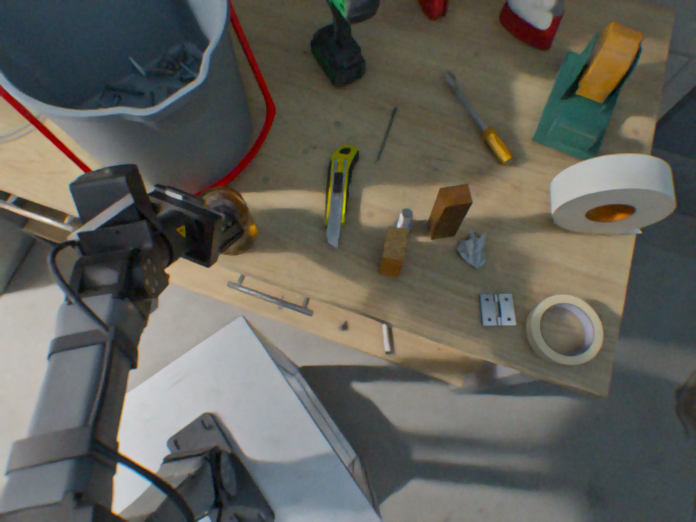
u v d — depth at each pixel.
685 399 1.548
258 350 0.750
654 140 1.464
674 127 1.390
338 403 1.547
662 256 1.706
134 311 0.420
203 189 0.788
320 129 0.832
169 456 0.572
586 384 0.695
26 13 0.685
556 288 0.741
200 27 0.786
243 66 0.875
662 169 0.637
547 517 1.441
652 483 1.471
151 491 0.476
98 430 0.323
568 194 0.672
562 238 0.767
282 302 0.846
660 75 0.868
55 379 0.354
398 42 0.892
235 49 0.887
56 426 0.328
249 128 0.810
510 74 0.869
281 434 0.711
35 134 0.829
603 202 0.664
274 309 1.422
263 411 0.721
